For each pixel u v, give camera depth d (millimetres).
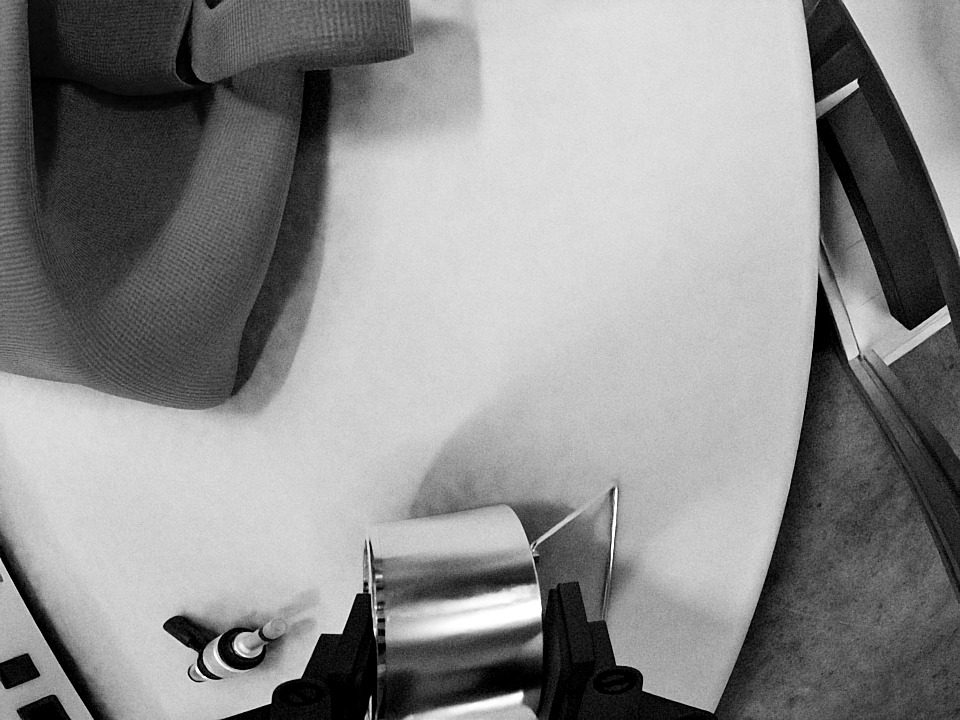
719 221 150
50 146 286
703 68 161
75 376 210
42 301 201
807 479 561
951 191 140
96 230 241
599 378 164
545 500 164
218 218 226
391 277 218
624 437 154
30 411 323
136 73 268
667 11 170
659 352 154
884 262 453
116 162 275
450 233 208
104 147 285
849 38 208
